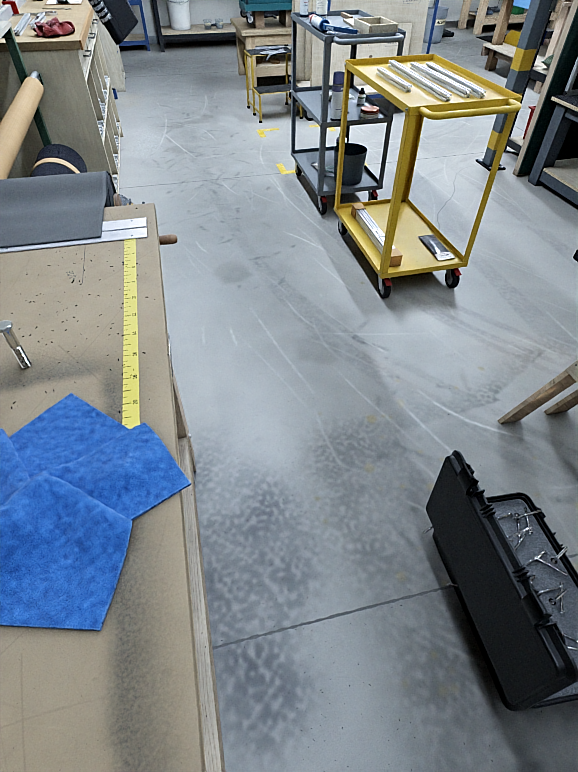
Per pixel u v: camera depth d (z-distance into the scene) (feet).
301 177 11.114
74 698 1.315
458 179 10.984
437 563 4.566
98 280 2.781
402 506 4.998
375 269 7.446
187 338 6.965
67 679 1.347
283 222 9.534
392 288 7.869
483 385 6.263
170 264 8.415
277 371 6.462
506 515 4.424
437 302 7.585
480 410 5.952
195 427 5.766
